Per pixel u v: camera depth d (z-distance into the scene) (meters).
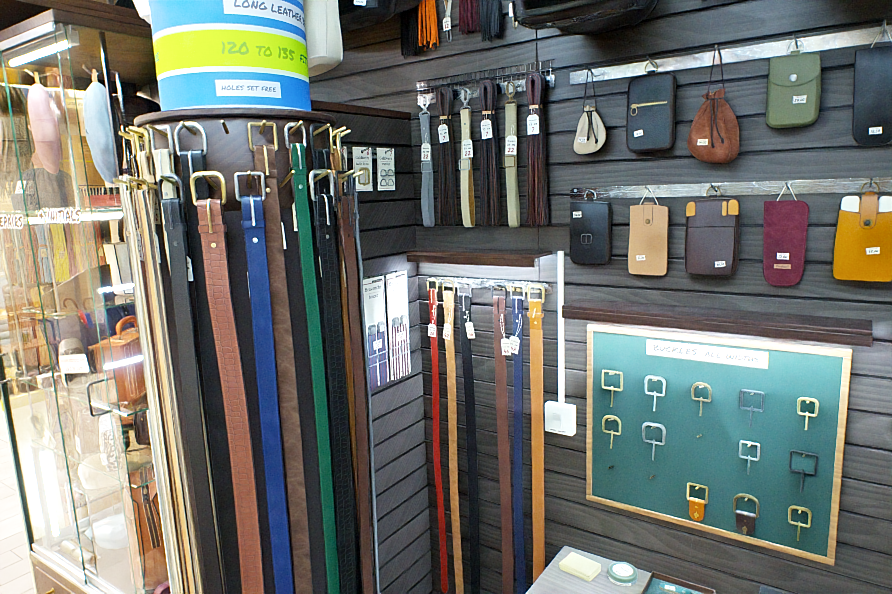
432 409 1.899
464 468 1.867
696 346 1.400
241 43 0.911
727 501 1.420
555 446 1.682
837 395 1.256
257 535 0.976
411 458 1.873
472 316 1.754
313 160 0.967
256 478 0.994
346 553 1.062
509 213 1.582
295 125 0.928
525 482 1.748
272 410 0.948
